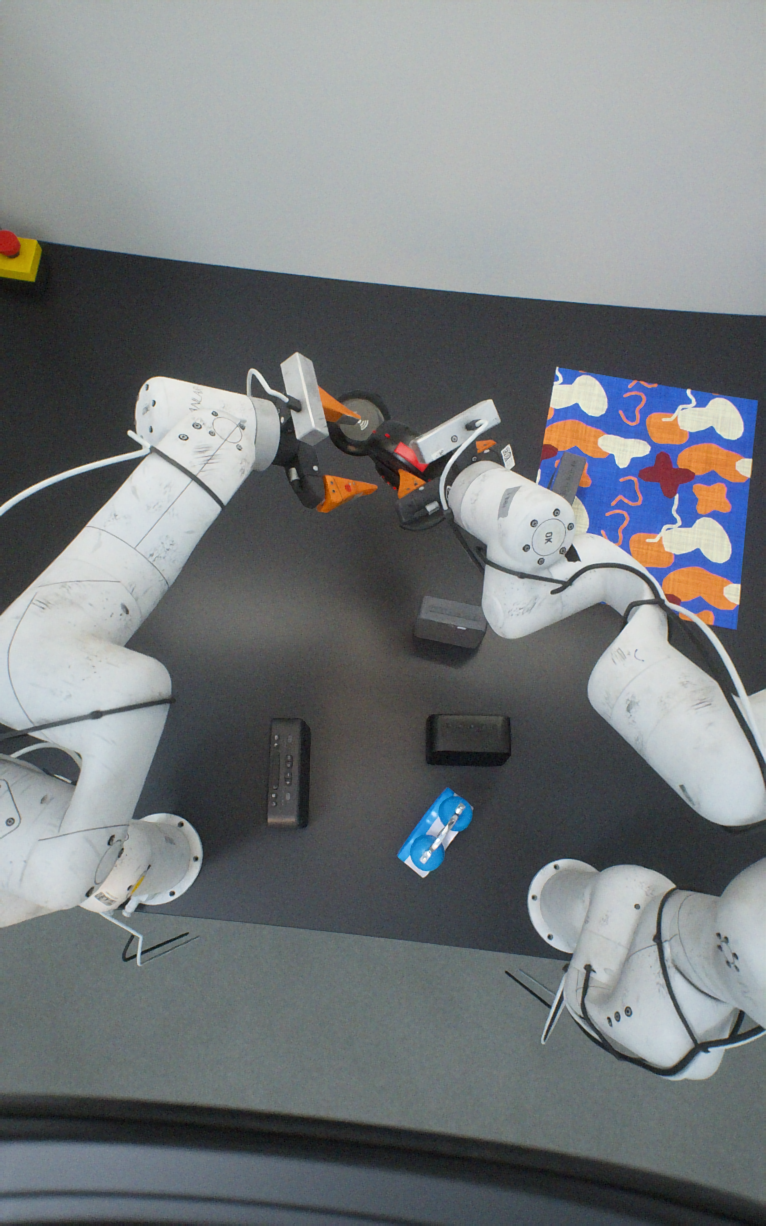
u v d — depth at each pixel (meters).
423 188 1.217
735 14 0.992
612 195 1.199
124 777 0.549
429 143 1.147
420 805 1.140
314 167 1.205
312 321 1.391
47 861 0.533
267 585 1.240
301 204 1.271
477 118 1.106
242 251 1.382
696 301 1.385
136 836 0.849
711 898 0.702
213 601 1.230
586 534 0.764
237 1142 0.206
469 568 1.255
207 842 1.120
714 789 0.549
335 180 1.222
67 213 1.357
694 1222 0.205
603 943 0.809
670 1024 0.680
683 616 1.235
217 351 1.368
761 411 1.350
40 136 1.230
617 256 1.305
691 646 1.222
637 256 1.302
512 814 1.139
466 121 1.111
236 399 0.780
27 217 1.380
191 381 1.349
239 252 1.385
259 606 1.229
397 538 1.269
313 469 0.834
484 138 1.131
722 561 1.264
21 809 0.546
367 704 1.184
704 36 1.008
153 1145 0.204
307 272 1.410
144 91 1.135
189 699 1.182
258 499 1.285
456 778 1.153
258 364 1.362
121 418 1.325
